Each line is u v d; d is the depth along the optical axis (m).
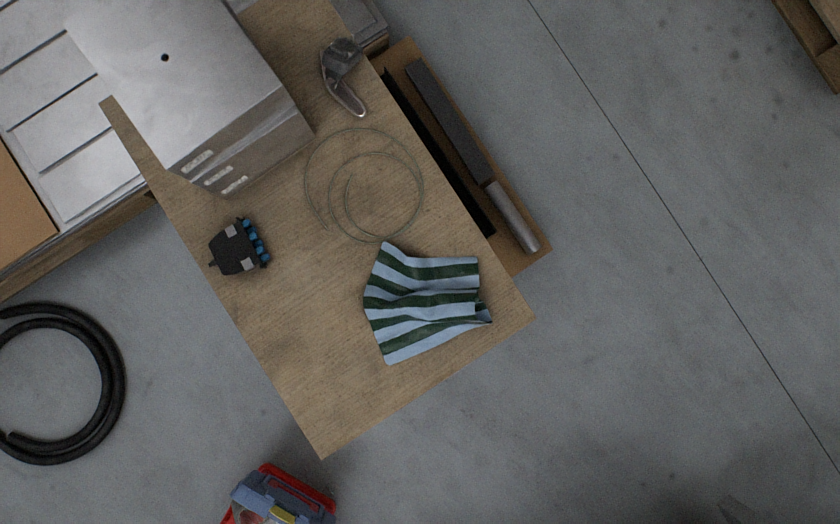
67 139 1.625
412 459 1.783
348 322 1.024
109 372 1.771
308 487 1.763
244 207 1.033
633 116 1.832
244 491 1.382
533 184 1.821
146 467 1.780
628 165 1.825
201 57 0.779
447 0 1.847
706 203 1.820
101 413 1.758
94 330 1.767
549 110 1.832
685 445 1.786
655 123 1.831
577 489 1.780
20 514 1.772
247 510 1.513
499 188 1.679
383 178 1.035
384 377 1.020
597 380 1.795
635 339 1.801
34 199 1.620
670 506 1.778
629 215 1.818
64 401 1.788
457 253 1.030
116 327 1.798
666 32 1.844
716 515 1.777
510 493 1.779
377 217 1.032
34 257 1.656
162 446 1.783
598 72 1.838
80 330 1.772
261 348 1.022
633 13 1.847
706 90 1.836
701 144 1.828
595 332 1.801
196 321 1.800
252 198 1.033
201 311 1.801
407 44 1.745
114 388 1.761
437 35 1.842
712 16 1.847
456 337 1.023
